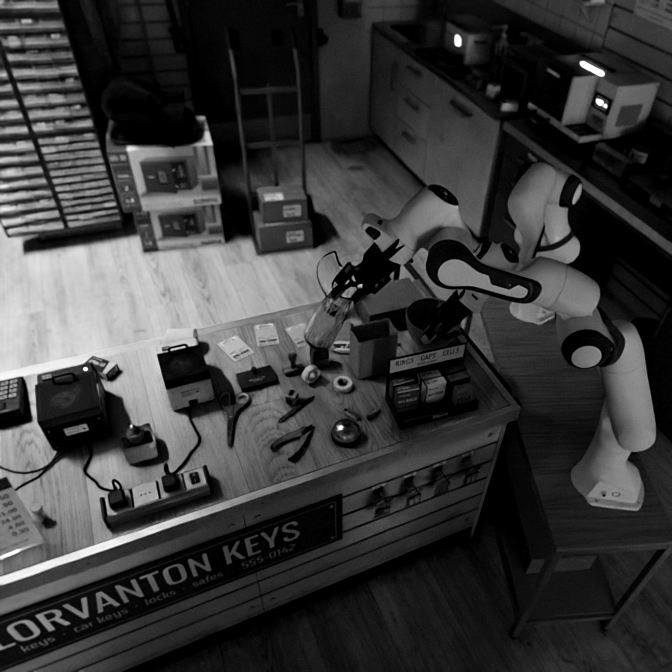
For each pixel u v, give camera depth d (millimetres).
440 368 1757
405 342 1947
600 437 1659
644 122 2968
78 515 1401
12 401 1576
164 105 3147
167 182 3278
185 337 1784
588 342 1321
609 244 3440
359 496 1766
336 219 4022
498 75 3649
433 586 2210
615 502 1763
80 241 3582
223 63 4152
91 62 3056
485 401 1786
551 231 2065
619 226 3370
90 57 3044
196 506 1446
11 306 3112
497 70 3412
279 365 1819
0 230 3592
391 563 2203
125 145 3126
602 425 1661
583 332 1333
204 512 1436
